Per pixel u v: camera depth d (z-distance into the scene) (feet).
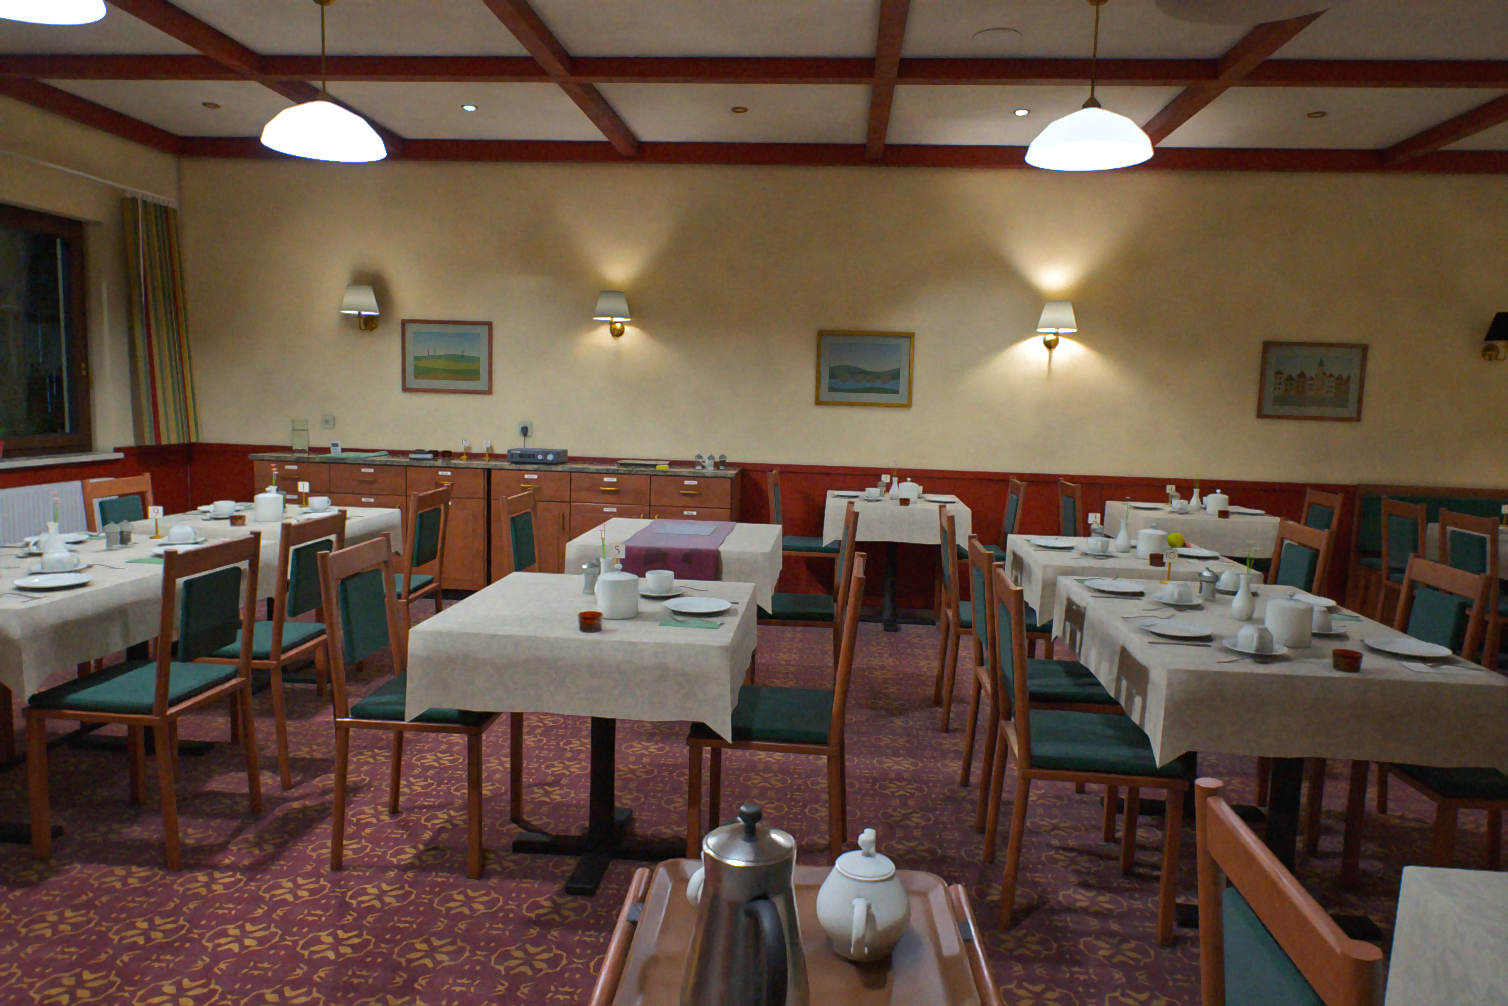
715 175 20.587
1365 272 19.743
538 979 7.570
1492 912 4.075
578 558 12.902
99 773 11.192
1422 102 16.262
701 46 14.664
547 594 9.695
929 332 20.574
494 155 20.693
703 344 20.988
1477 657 18.472
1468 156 19.145
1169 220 19.943
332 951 7.856
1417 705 7.581
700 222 20.717
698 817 8.865
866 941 3.455
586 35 14.352
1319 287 19.845
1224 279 19.978
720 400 21.087
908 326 20.596
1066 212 20.090
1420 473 20.071
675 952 3.543
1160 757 7.769
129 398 20.316
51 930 8.029
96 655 9.336
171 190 21.329
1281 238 19.804
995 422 20.661
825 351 20.760
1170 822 8.175
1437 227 19.542
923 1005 3.279
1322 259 19.783
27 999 7.141
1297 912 3.204
